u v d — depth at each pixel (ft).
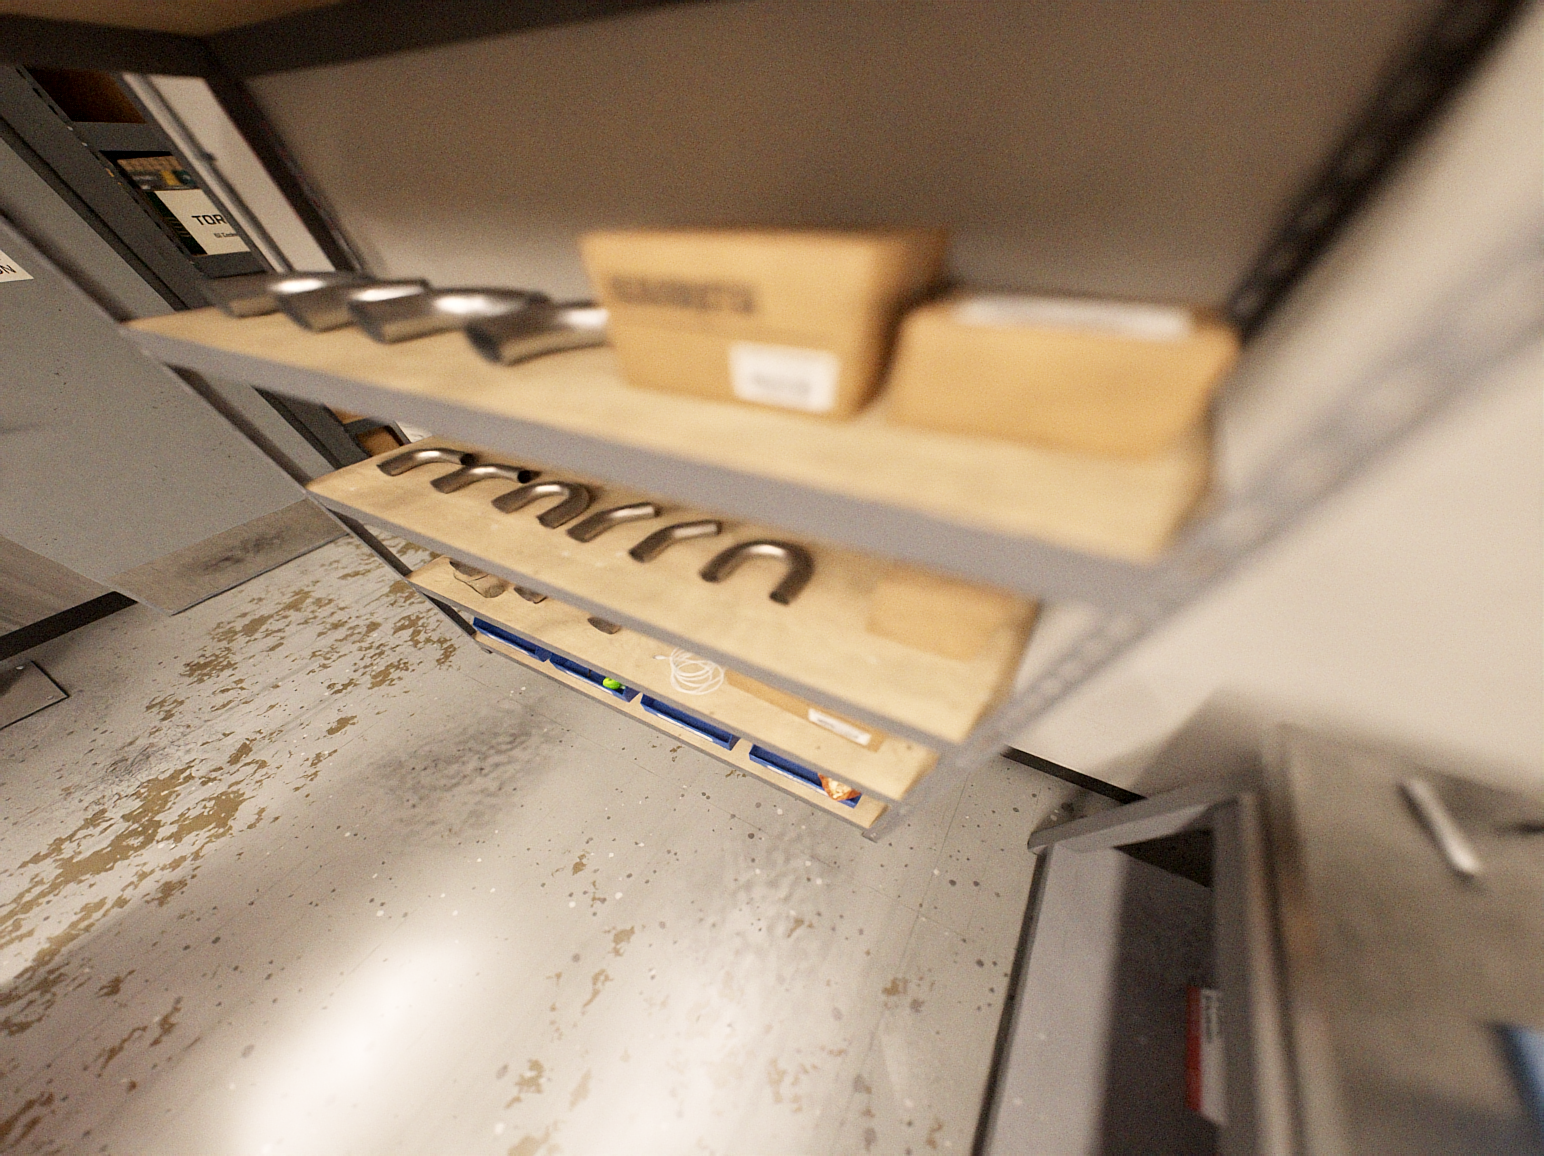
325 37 2.105
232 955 3.564
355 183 2.744
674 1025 3.228
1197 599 0.910
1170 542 0.942
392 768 4.662
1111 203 1.463
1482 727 2.223
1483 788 1.763
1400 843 1.628
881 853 4.007
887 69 1.457
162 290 5.240
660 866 3.964
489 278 2.845
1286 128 1.223
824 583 2.605
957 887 3.810
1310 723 2.654
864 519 1.155
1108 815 3.067
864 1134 2.851
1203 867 3.884
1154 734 3.340
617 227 2.238
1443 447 1.550
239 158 3.012
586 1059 3.113
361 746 4.848
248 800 4.449
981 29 1.319
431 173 2.466
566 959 3.509
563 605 4.185
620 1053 3.131
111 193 4.727
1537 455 1.469
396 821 4.280
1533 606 1.772
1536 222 0.447
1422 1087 1.204
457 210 2.571
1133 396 1.079
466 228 2.636
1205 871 3.862
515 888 3.862
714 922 3.664
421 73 2.096
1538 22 0.990
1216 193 1.356
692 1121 2.902
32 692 5.396
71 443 5.064
